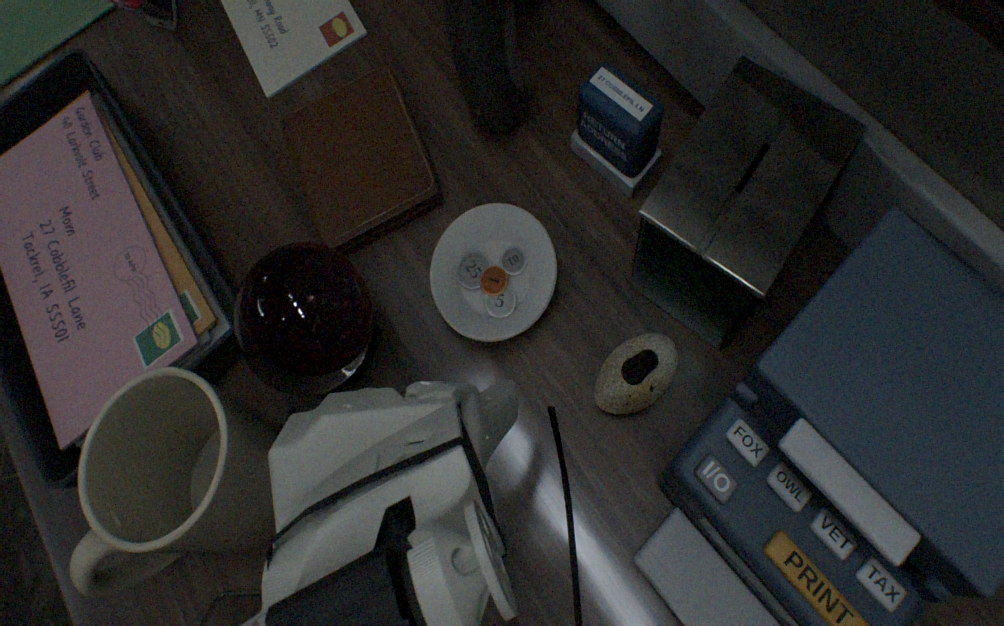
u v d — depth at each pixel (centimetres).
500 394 26.2
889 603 27.2
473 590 13.3
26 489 41.1
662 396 37.6
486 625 35.0
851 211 36.7
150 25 52.6
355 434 20.0
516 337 40.0
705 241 30.8
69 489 40.7
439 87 46.7
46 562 118.3
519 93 41.8
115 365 40.6
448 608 12.8
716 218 31.1
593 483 36.6
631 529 35.6
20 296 43.2
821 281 38.6
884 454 25.9
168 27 51.9
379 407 20.3
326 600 13.1
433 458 16.4
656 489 36.1
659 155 40.9
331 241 41.9
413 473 16.2
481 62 36.2
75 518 40.0
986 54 26.8
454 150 44.9
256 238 44.7
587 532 35.8
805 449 26.8
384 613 12.8
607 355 38.8
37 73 52.6
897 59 30.4
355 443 20.1
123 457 33.3
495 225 41.1
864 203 35.5
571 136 42.3
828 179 30.9
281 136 47.2
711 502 29.7
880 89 32.2
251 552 37.9
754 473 29.8
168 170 47.6
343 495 16.4
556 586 35.2
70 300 42.6
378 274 42.6
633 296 39.8
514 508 36.7
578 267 40.9
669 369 36.3
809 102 32.4
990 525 24.7
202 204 46.3
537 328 40.0
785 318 38.1
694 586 33.3
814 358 27.5
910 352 27.1
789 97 32.6
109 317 41.7
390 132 43.9
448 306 39.4
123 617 37.7
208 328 41.1
